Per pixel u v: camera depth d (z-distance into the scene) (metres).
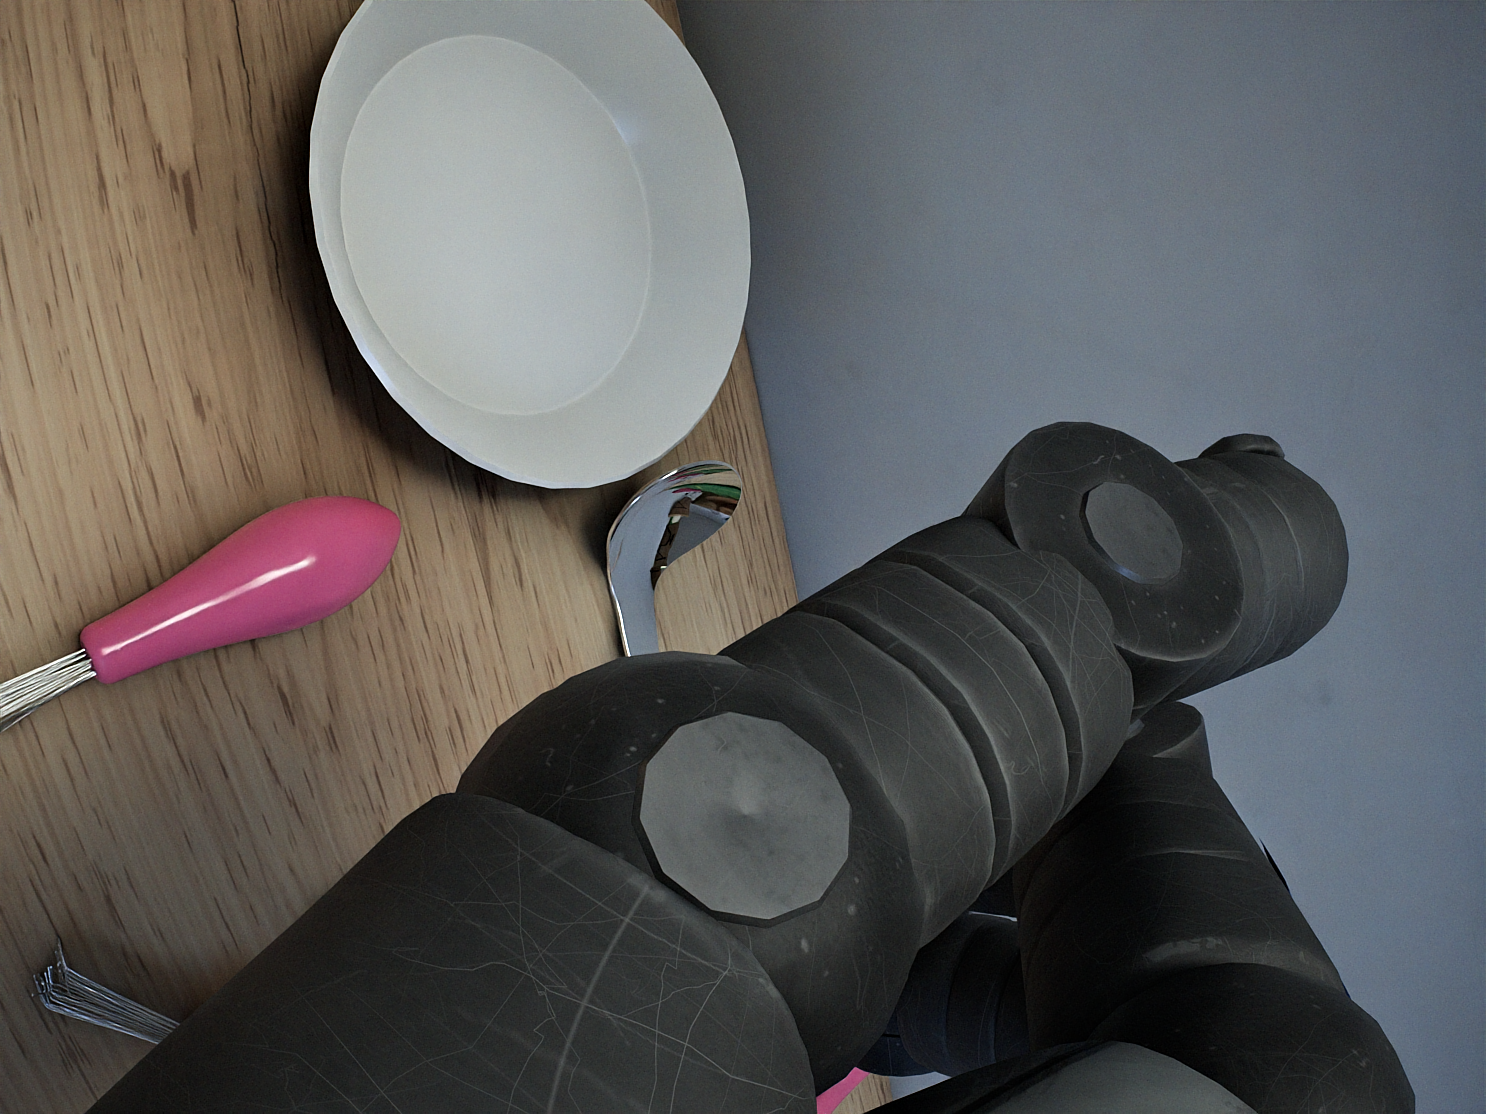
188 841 0.225
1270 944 0.066
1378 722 0.285
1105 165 0.287
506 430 0.276
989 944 0.133
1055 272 0.308
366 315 0.245
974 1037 0.127
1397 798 0.287
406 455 0.268
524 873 0.054
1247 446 0.107
